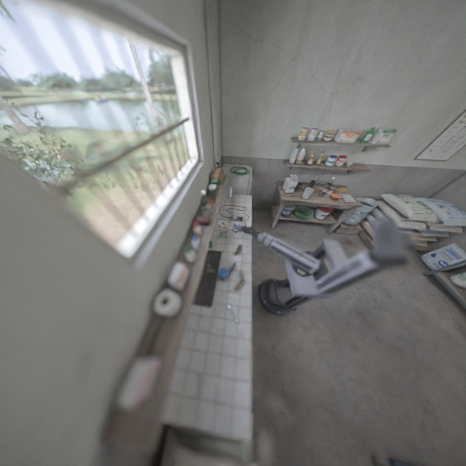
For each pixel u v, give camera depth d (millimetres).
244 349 877
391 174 2214
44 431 312
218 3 1272
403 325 1666
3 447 254
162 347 622
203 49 1032
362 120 1763
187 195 1011
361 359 1456
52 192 312
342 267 803
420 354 1488
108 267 430
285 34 1353
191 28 811
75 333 356
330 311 1760
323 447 1101
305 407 1236
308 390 1304
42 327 291
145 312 646
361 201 2427
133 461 672
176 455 792
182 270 750
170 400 733
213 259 1319
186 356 851
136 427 477
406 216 2054
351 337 1581
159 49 667
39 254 275
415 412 1223
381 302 1839
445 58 1343
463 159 1943
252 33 1372
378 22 1245
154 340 638
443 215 1918
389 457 1072
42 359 296
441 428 1168
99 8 367
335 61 1438
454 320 1707
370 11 1210
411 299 1869
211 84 1327
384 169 2170
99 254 398
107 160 458
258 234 1230
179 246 961
